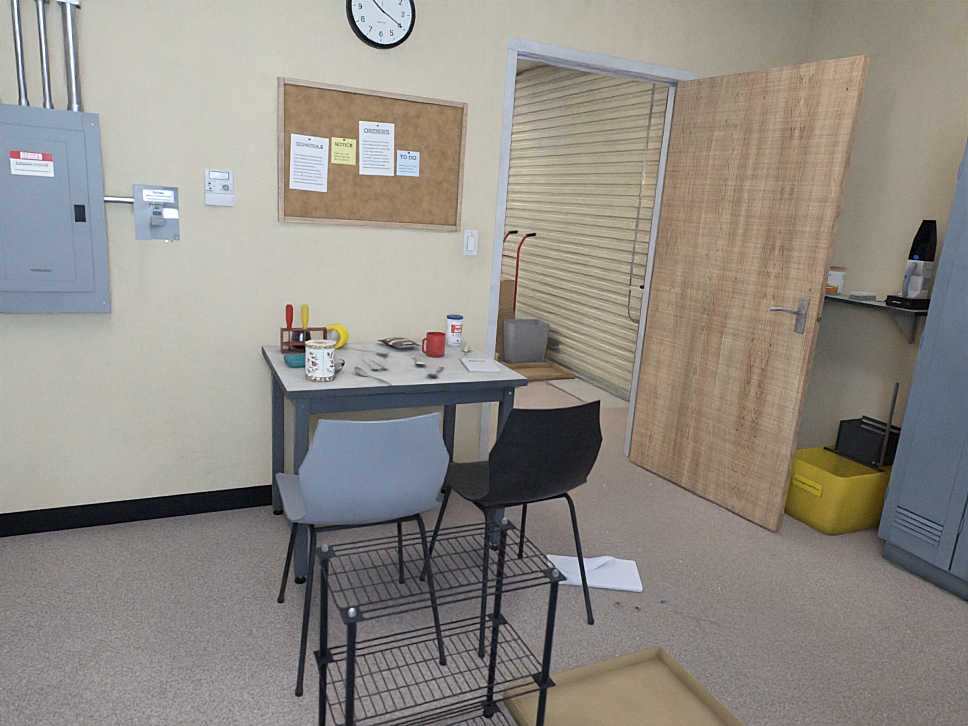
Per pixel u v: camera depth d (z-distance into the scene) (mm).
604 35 3117
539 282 6270
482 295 3178
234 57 2511
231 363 2774
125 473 2705
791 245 2893
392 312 3012
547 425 2005
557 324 6001
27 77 2270
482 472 2369
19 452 2530
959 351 2549
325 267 2840
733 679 2070
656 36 3232
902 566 2839
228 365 2771
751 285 3072
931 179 3059
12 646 1989
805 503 3166
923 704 2020
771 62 3555
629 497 3342
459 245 3068
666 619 2353
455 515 3018
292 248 2765
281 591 2271
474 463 2445
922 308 3009
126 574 2390
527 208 6405
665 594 2508
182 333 2668
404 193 2890
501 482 2030
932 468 2656
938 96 3019
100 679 1884
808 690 2045
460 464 2414
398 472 1855
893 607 2531
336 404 2308
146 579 2369
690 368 3402
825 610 2479
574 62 3102
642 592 2511
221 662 1985
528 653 2122
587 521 3052
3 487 2536
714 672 2096
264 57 2553
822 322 3601
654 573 2650
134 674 1912
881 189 3276
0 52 2224
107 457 2663
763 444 3076
